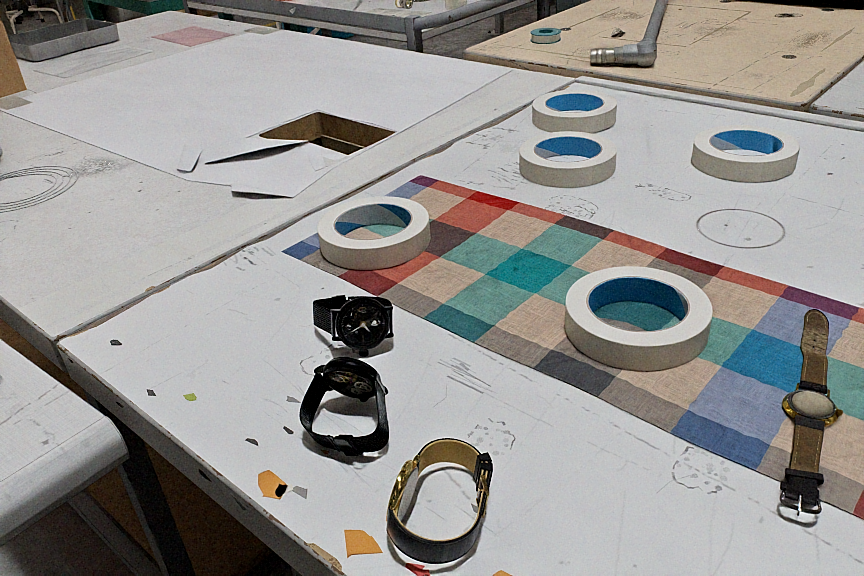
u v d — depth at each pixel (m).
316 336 0.616
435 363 0.573
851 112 0.922
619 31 1.289
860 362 0.537
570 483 0.462
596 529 0.431
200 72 1.336
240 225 0.801
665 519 0.433
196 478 0.525
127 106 1.193
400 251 0.695
